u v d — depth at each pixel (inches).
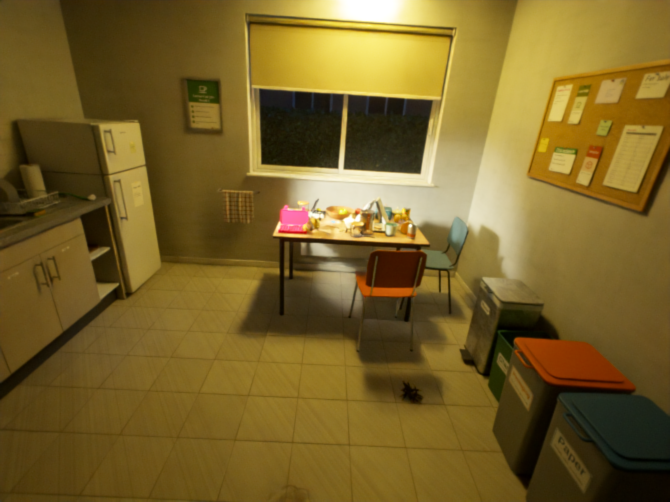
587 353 63.28
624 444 45.34
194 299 118.85
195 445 67.94
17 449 65.07
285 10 110.09
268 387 83.22
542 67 93.94
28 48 99.38
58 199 93.49
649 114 61.01
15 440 66.74
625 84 66.38
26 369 81.36
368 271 88.70
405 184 130.93
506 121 111.69
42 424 70.29
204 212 137.05
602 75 72.19
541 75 94.19
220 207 136.19
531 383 60.78
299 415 76.09
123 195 105.18
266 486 61.36
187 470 63.21
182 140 126.13
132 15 110.83
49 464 62.75
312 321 110.56
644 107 62.07
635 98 63.79
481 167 128.16
